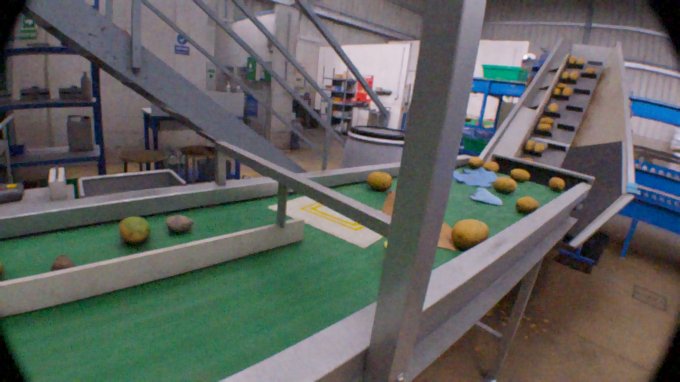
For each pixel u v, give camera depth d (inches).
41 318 15.74
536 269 46.44
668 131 326.88
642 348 62.45
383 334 14.06
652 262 109.38
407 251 12.48
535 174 70.06
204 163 128.23
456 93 10.61
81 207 26.12
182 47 163.59
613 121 84.29
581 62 106.27
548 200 53.03
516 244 28.89
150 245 25.37
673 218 96.41
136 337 16.10
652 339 65.21
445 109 10.55
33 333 14.54
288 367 13.50
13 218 22.43
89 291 18.06
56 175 30.02
